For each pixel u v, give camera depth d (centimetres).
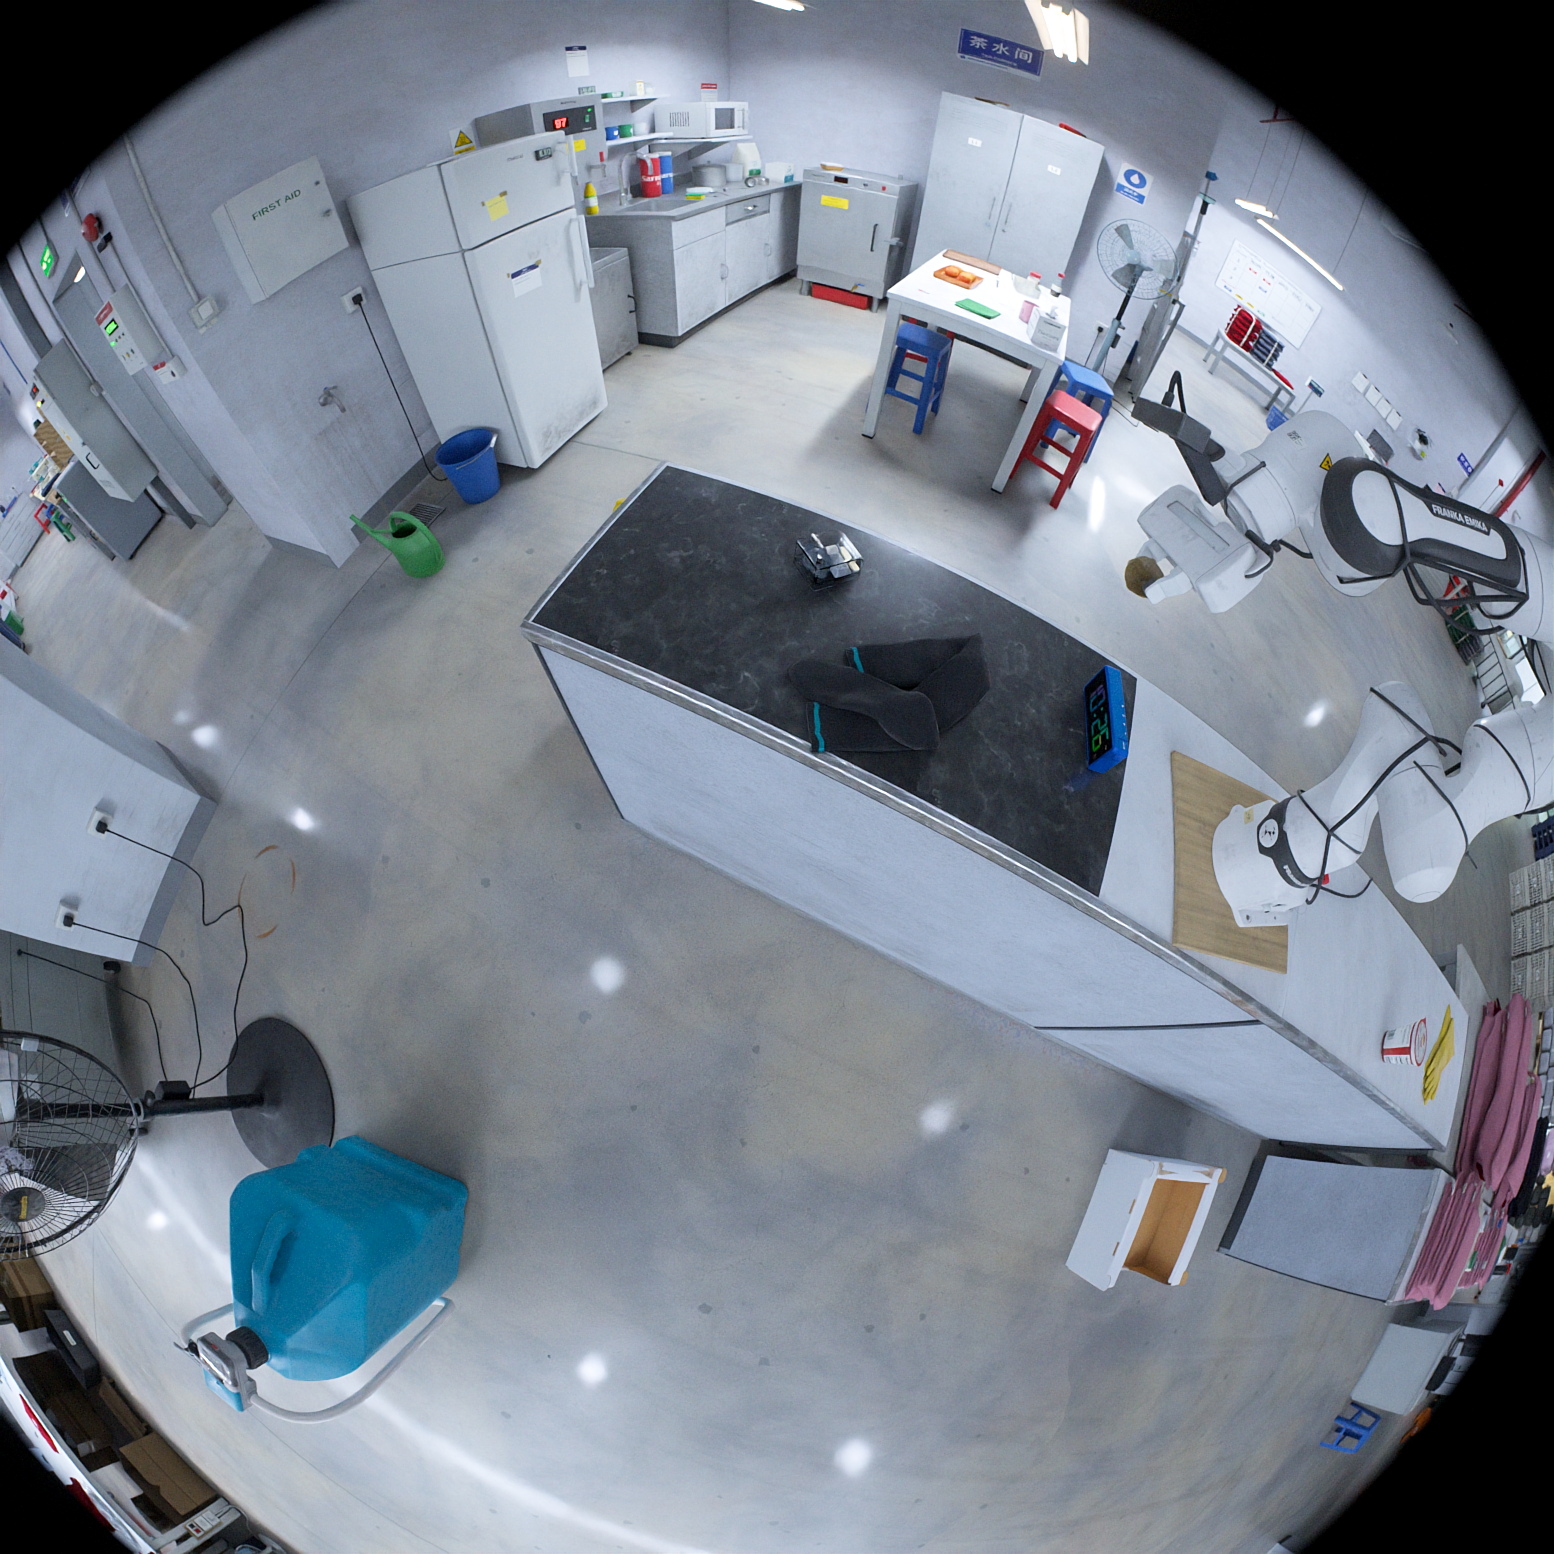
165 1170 120.5
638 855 156.0
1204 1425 78.4
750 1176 131.2
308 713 172.4
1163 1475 71.0
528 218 104.6
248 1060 133.7
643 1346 115.6
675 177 180.9
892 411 217.8
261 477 140.1
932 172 143.3
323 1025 141.3
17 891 77.1
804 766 71.8
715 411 215.4
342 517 180.4
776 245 233.4
